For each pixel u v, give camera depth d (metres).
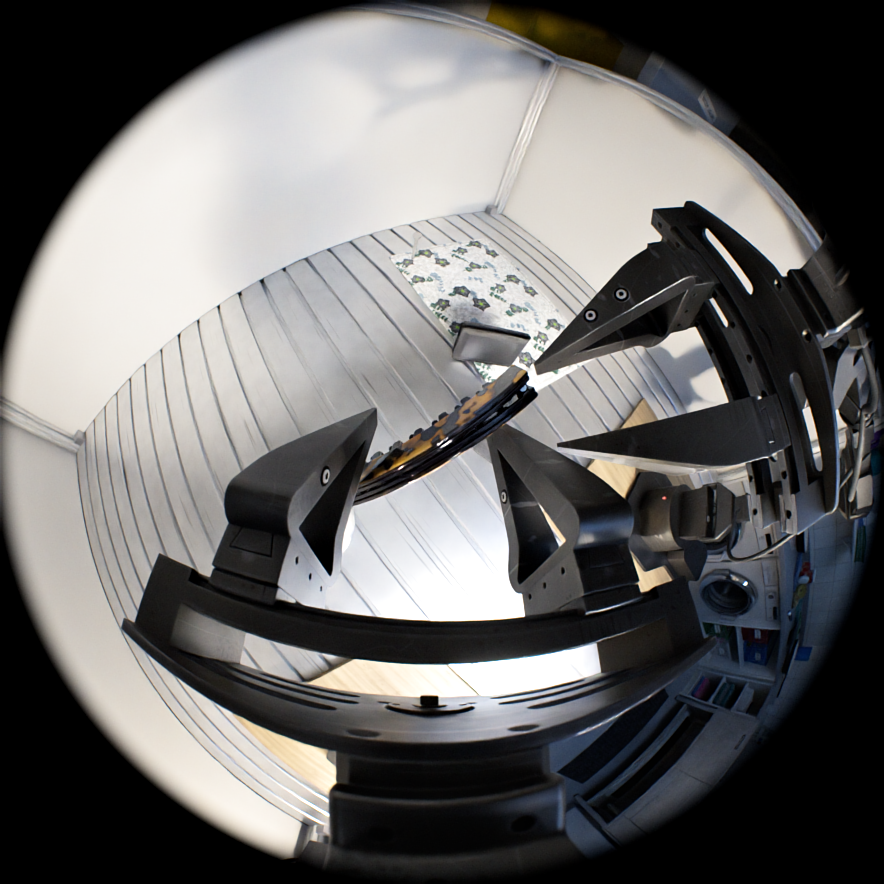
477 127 0.356
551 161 0.432
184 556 0.292
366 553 0.358
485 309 0.518
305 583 0.061
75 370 0.186
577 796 0.583
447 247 0.570
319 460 0.070
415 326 0.481
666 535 0.351
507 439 0.104
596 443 0.083
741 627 0.725
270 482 0.057
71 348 0.154
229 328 0.421
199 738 0.152
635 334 0.093
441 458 0.104
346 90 0.168
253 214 0.318
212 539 0.315
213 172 0.183
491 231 0.638
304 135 0.226
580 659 0.346
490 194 0.616
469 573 0.372
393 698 0.056
